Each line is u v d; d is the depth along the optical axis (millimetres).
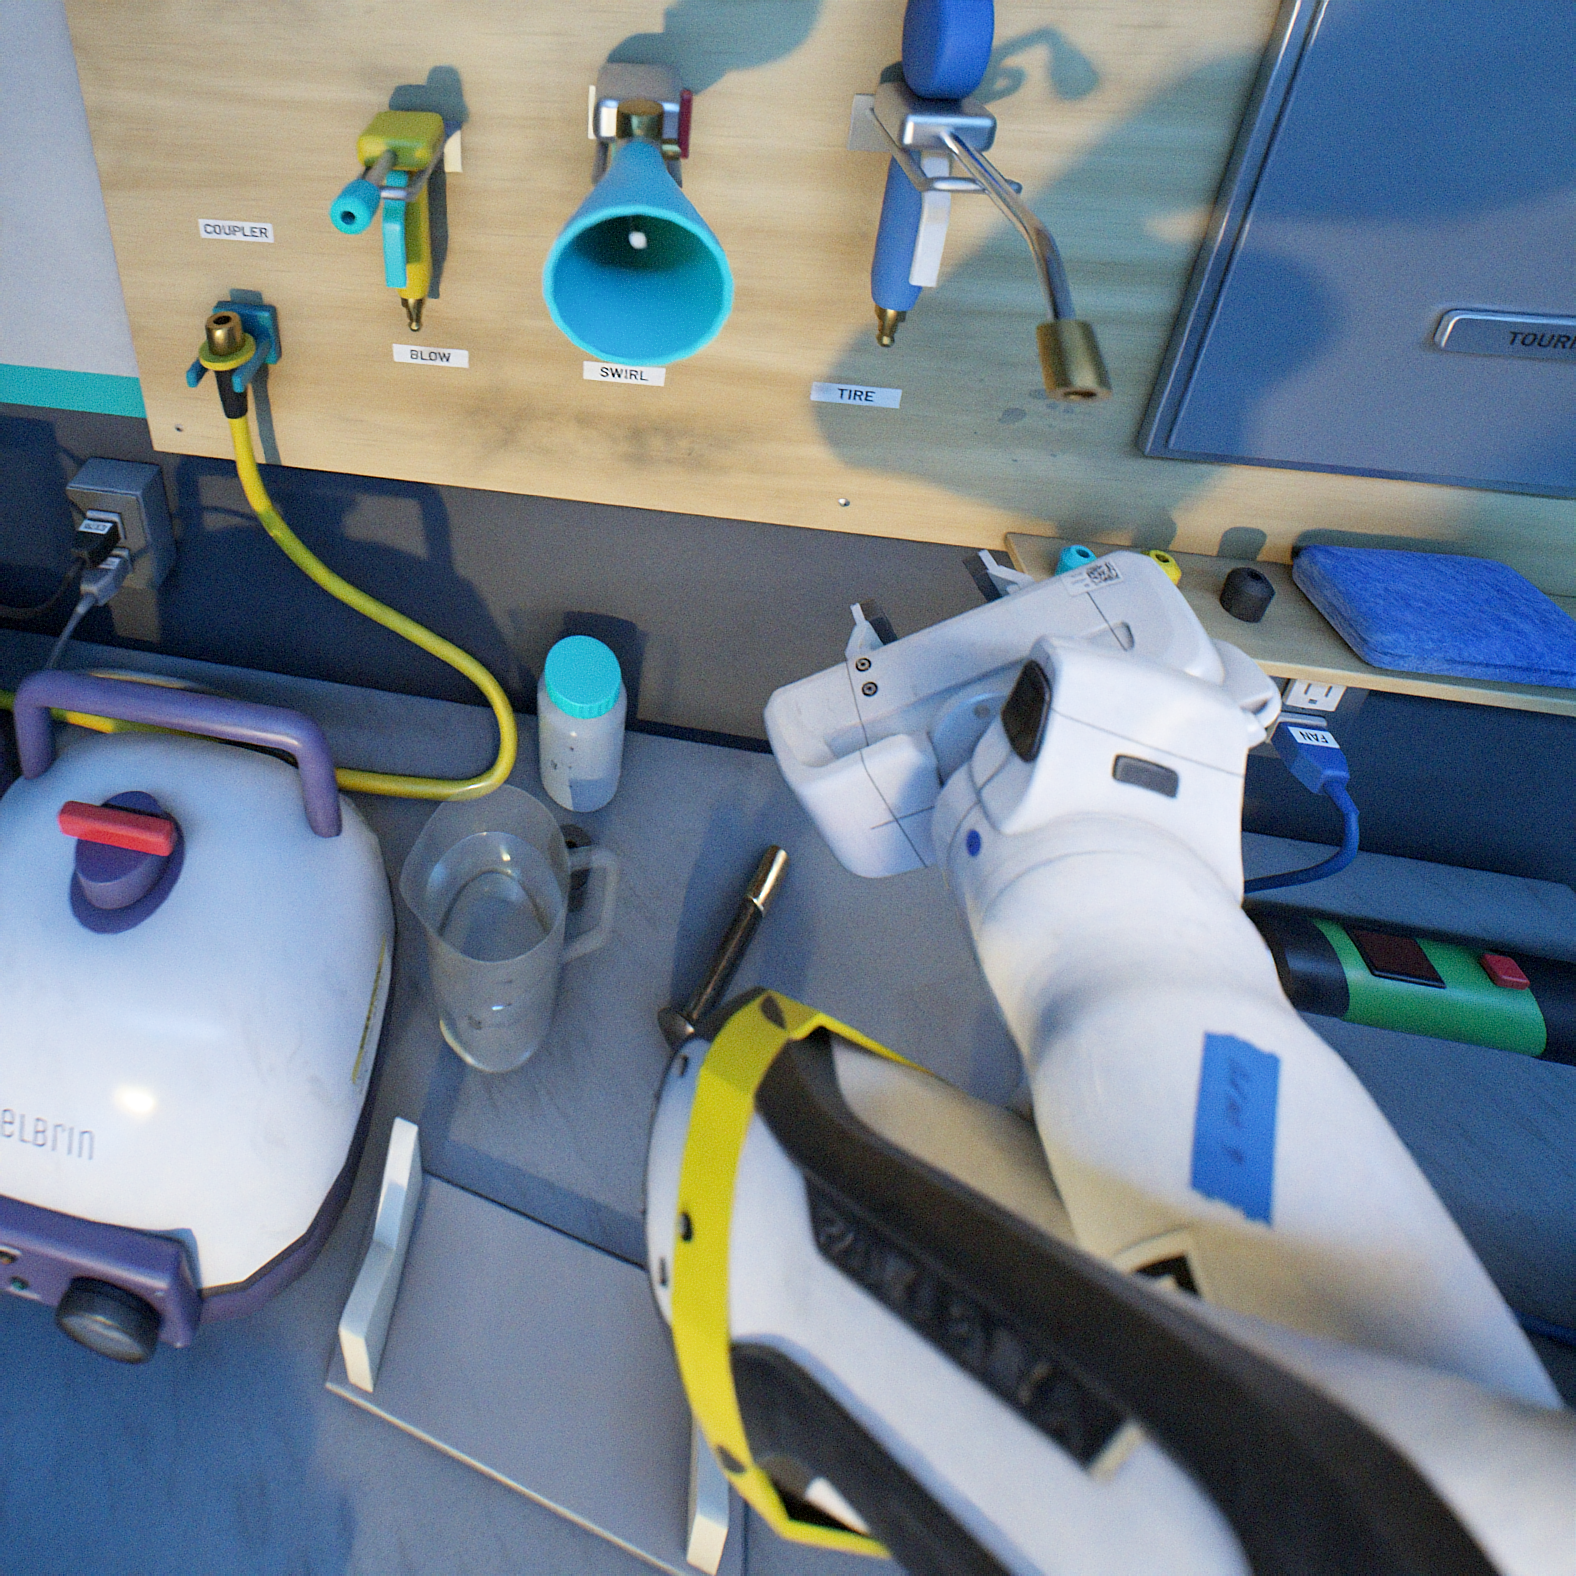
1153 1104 229
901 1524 180
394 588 808
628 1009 617
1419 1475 133
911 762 372
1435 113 474
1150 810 298
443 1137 561
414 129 544
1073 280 562
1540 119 466
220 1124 448
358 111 610
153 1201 441
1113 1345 163
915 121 466
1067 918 277
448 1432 456
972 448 622
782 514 674
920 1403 186
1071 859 288
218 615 867
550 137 591
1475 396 528
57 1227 441
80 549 745
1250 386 551
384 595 813
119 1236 438
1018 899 289
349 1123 502
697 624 756
